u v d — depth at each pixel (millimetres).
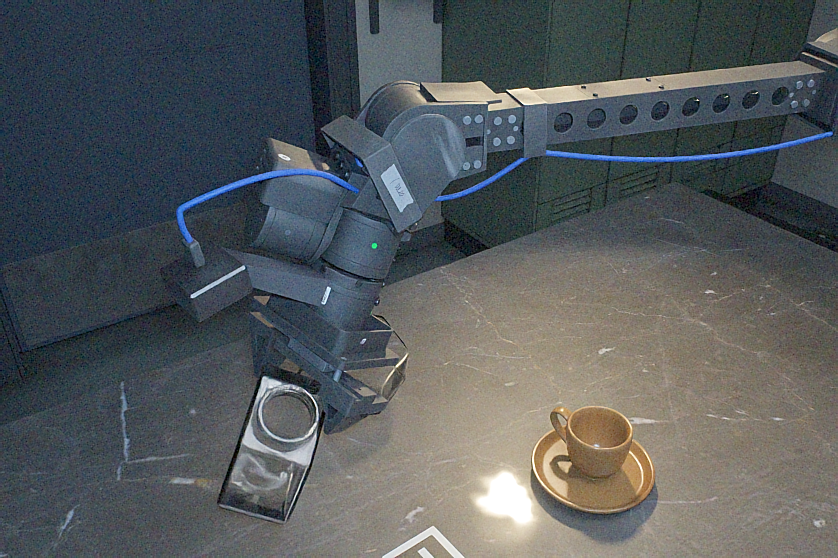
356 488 806
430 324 1049
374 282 597
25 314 2250
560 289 1120
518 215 2431
